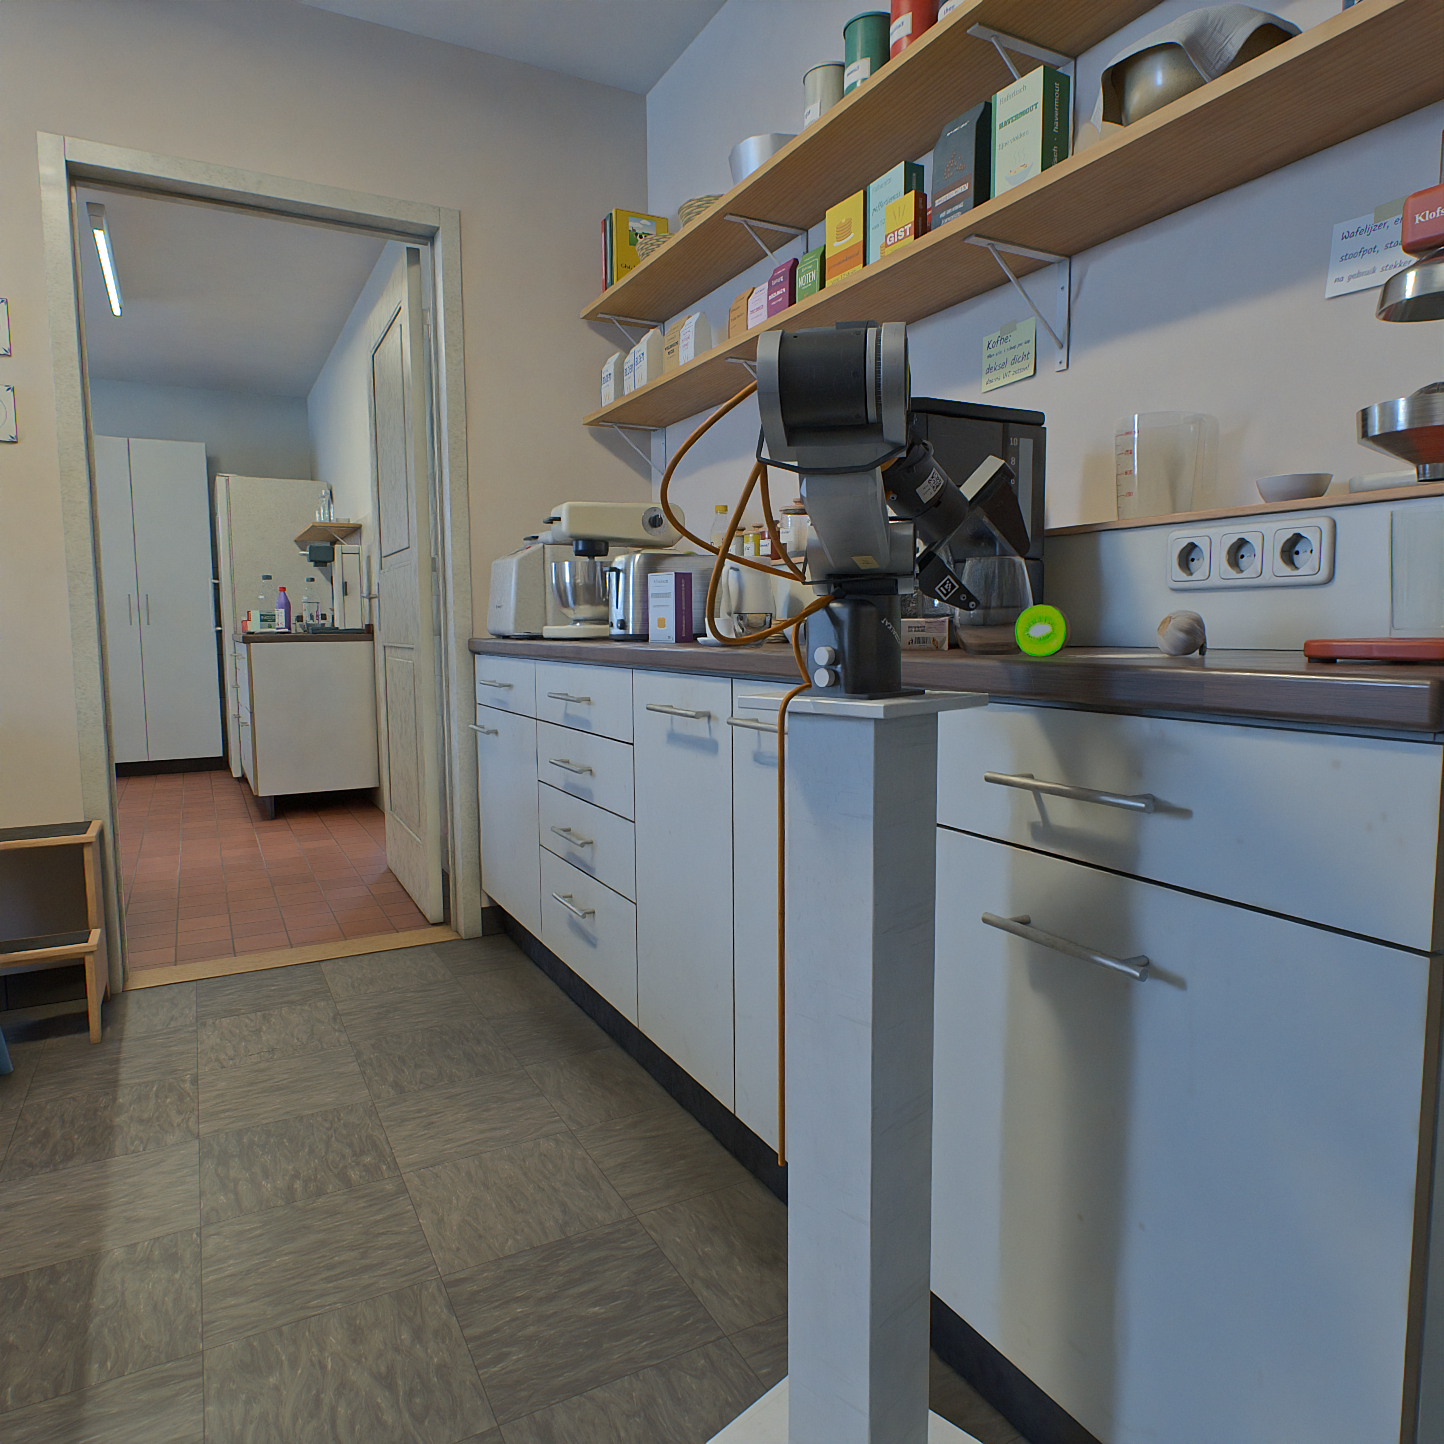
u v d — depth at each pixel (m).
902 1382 0.945
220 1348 1.292
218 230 4.036
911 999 0.914
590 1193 1.638
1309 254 1.294
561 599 2.371
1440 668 0.749
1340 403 1.270
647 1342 1.297
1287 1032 0.763
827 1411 0.945
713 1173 1.695
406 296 2.932
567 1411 1.184
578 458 3.021
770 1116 1.485
